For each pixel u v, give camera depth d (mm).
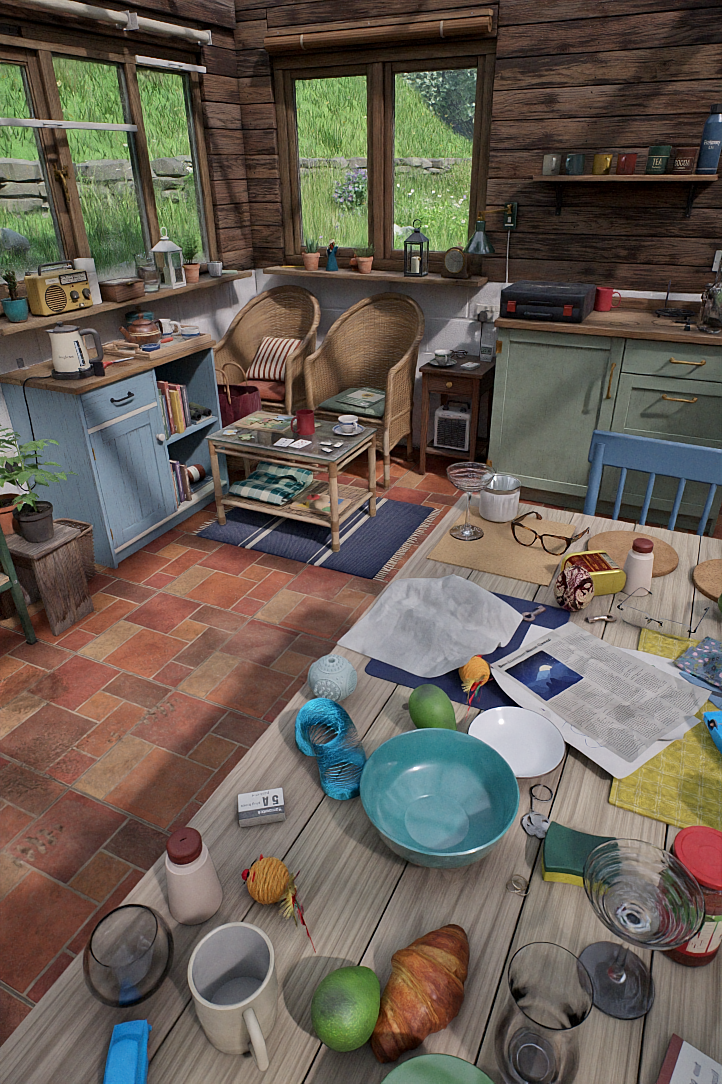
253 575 2876
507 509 1605
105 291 2964
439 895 806
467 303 3605
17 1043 675
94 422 2662
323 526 3242
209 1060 660
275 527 3239
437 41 3125
